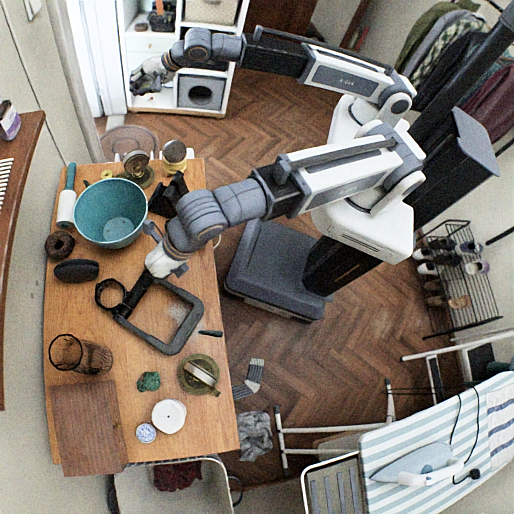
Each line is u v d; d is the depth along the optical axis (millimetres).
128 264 725
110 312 663
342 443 1415
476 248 1513
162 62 587
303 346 1675
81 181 777
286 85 2529
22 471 419
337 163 480
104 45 1424
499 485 702
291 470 1410
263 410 1515
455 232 1808
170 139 2005
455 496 681
